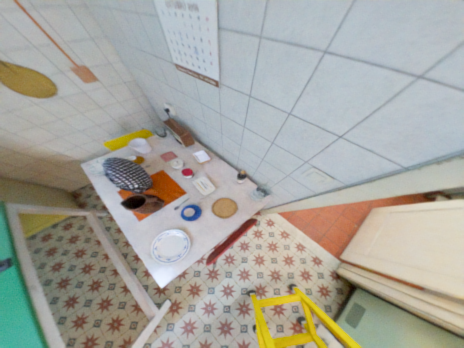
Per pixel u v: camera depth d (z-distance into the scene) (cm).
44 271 107.8
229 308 100.1
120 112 116.6
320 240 130.4
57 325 89.8
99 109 105.3
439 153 20.6
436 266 68.9
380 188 31.2
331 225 139.1
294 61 25.3
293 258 121.0
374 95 21.2
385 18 15.2
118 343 86.6
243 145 64.0
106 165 57.0
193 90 58.0
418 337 58.9
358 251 113.3
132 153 95.5
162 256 60.0
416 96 18.2
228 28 28.8
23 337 41.9
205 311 98.6
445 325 52.7
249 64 32.0
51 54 70.4
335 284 110.4
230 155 85.0
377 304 83.0
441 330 55.9
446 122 17.9
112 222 133.3
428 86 16.8
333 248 126.6
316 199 53.3
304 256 122.1
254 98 38.8
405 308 71.6
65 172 128.0
